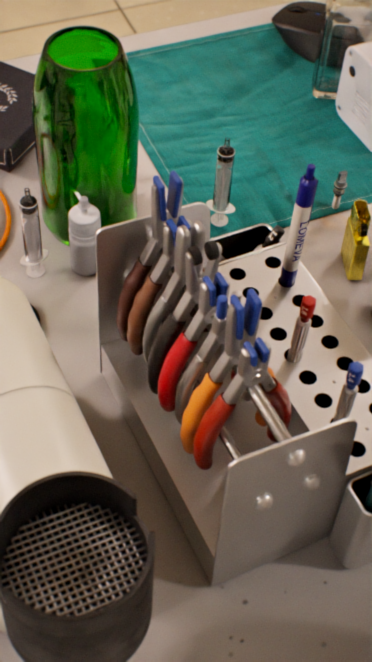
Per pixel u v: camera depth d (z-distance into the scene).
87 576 0.495
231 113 0.910
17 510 0.496
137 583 0.463
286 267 0.657
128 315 0.642
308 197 0.607
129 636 0.495
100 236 0.603
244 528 0.566
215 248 0.553
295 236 0.633
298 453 0.520
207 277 0.553
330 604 0.611
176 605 0.605
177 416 0.607
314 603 0.611
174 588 0.612
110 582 0.496
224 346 0.566
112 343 0.686
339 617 0.606
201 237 0.564
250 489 0.531
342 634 0.599
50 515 0.518
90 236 0.743
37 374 0.546
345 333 0.646
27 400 0.530
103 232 0.602
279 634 0.597
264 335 0.641
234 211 0.828
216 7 2.367
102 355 0.691
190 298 0.577
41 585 0.493
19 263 0.780
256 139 0.888
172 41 0.979
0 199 0.825
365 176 0.864
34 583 0.491
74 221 0.731
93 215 0.736
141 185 0.844
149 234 0.620
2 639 0.587
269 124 0.903
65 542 0.507
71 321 0.745
